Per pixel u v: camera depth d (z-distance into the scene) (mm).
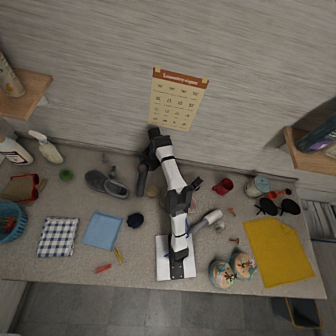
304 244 1063
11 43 576
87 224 879
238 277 903
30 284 1372
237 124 823
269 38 508
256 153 1018
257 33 499
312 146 699
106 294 1463
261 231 1046
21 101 586
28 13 499
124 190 984
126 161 1087
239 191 1148
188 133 907
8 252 766
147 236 909
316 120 765
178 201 651
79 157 1038
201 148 1016
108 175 1006
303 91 648
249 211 1094
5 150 821
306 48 523
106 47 564
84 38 545
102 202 944
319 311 1634
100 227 882
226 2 446
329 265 1612
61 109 825
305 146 712
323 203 1552
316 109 714
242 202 1114
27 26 528
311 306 1534
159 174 1090
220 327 1511
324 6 438
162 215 975
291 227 1099
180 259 801
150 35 524
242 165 1150
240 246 980
